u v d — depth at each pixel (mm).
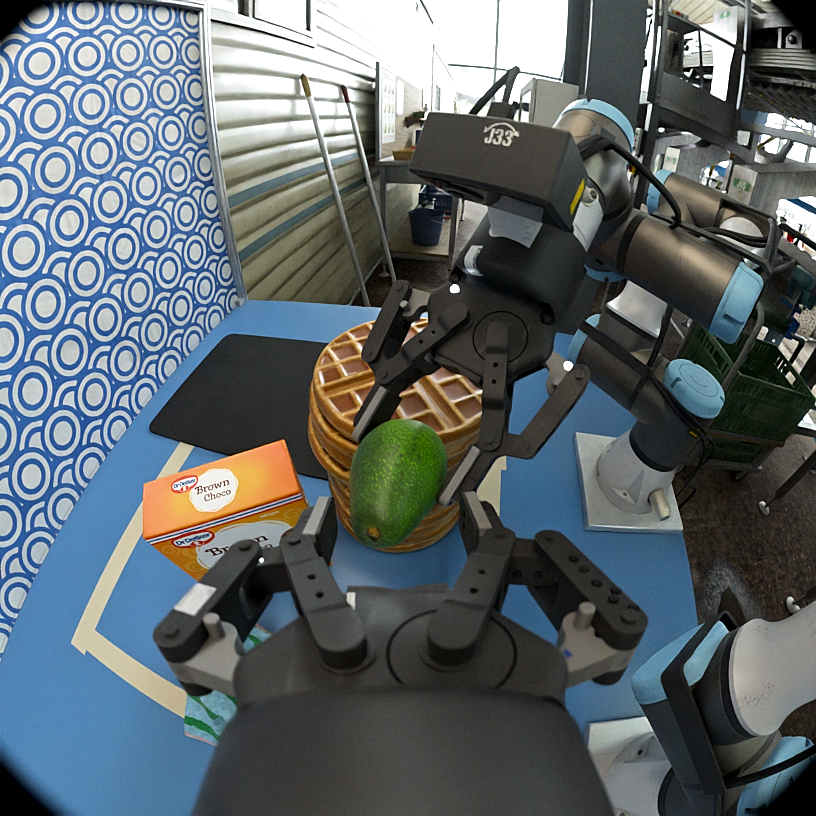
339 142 1547
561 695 56
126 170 400
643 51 521
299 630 79
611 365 402
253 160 941
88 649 262
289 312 833
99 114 289
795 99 616
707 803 66
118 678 249
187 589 359
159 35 296
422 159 128
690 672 137
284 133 1052
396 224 3276
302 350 711
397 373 213
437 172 126
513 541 118
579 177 118
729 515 1139
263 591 114
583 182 123
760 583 870
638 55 537
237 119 780
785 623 99
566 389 172
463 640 67
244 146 866
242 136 840
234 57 632
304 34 863
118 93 300
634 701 256
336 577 393
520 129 102
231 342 737
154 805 139
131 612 319
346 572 398
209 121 533
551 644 71
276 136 1011
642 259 219
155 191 487
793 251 988
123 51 254
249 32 624
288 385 634
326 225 1665
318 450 323
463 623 72
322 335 757
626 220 220
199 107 497
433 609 88
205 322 753
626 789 149
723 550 1024
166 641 65
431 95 3922
